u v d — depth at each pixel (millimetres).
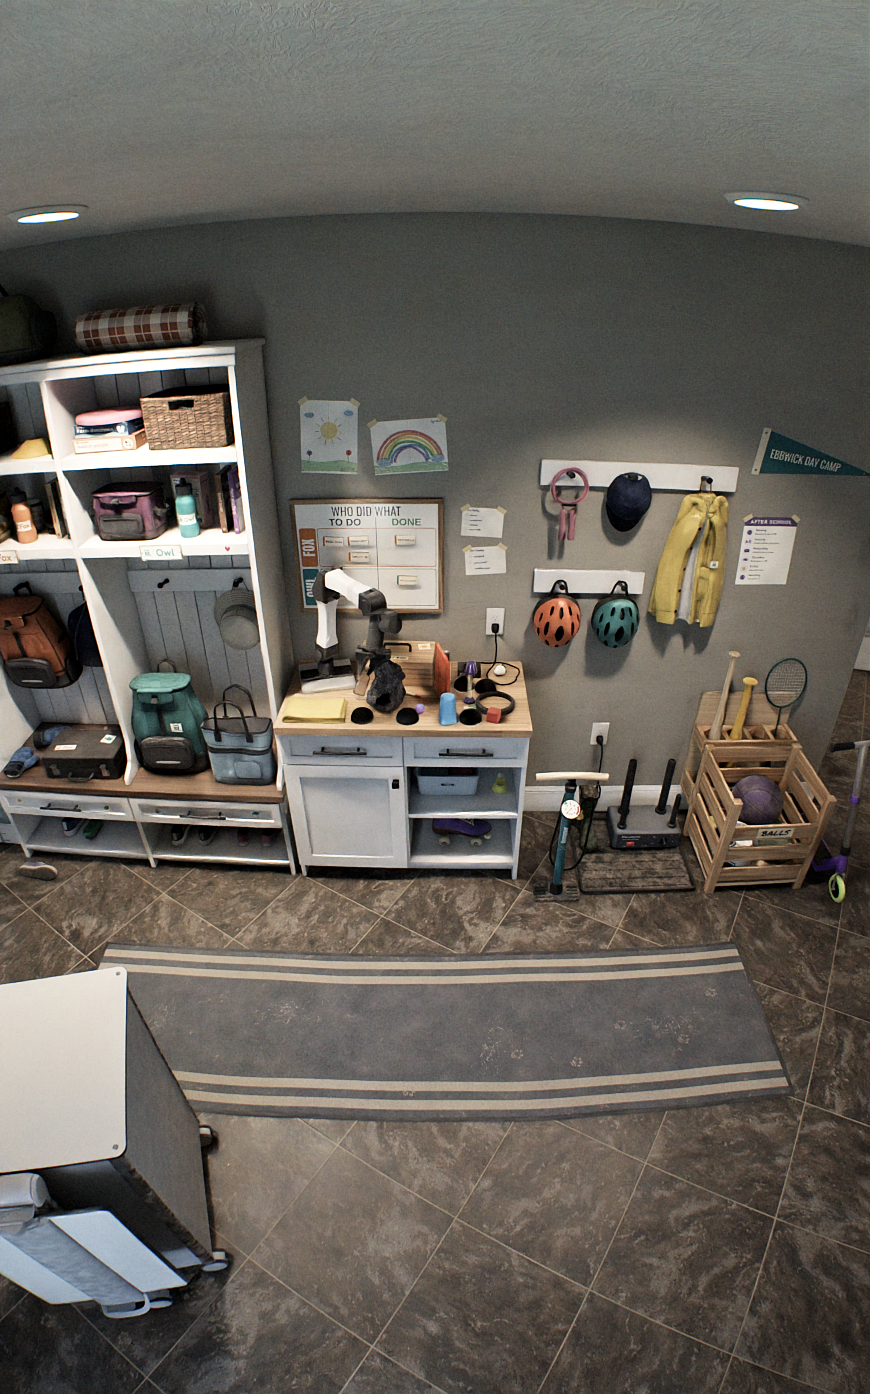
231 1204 1671
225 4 433
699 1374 1260
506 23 498
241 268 2059
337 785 2549
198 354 1877
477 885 2784
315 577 2601
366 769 2498
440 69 631
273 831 2872
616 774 3082
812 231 1786
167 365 1898
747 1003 2244
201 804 2608
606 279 2065
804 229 1768
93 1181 1110
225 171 1162
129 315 1912
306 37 523
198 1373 1266
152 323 1905
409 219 1985
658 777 3090
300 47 548
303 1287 1484
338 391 2267
